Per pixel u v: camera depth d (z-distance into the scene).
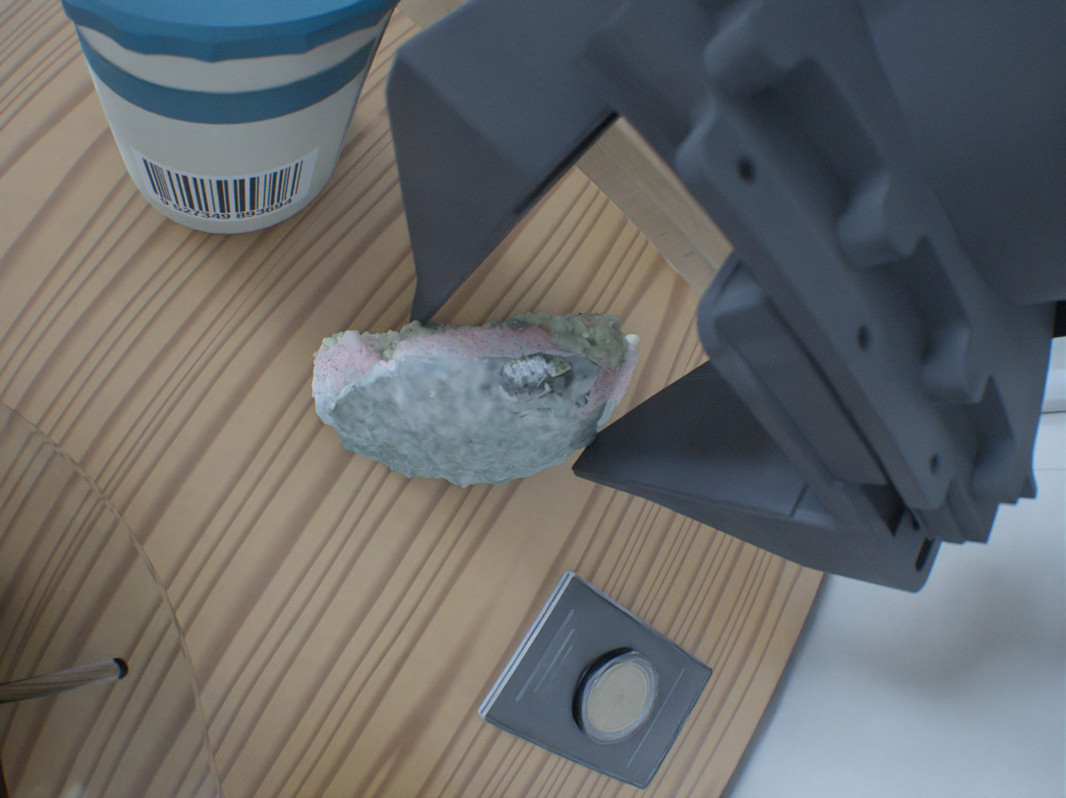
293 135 0.093
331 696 0.135
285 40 0.062
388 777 0.140
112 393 0.116
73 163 0.111
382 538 0.146
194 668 0.119
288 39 0.062
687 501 0.101
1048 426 0.188
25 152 0.104
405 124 0.058
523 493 0.166
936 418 0.052
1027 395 0.054
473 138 0.053
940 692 0.168
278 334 0.136
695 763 0.194
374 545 0.144
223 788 0.118
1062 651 0.134
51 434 0.108
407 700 0.145
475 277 0.163
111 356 0.116
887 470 0.052
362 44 0.080
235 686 0.124
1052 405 0.185
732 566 0.206
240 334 0.132
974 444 0.056
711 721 0.198
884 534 0.065
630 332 0.189
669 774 0.187
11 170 0.102
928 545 0.072
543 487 0.169
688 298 0.203
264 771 0.124
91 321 0.114
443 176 0.063
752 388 0.058
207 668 0.121
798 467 0.064
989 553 0.185
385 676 0.143
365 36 0.078
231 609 0.126
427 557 0.151
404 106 0.055
